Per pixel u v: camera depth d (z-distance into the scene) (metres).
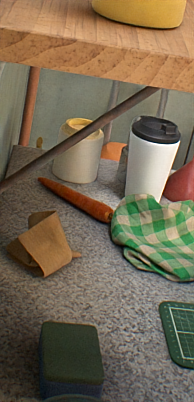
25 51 0.435
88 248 1.081
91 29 0.462
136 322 0.927
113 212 1.160
